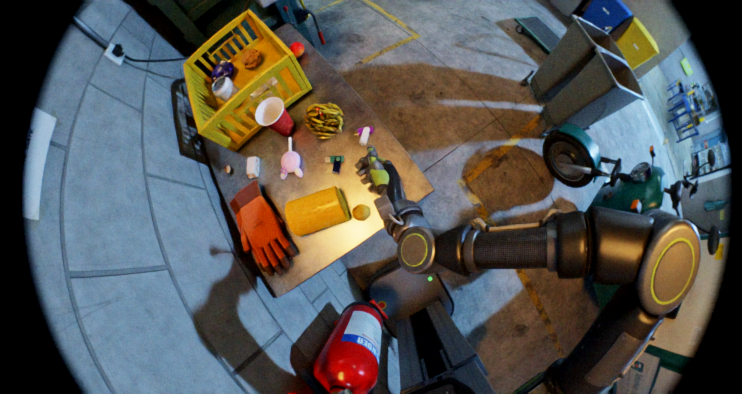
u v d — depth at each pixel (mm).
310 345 501
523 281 1263
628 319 79
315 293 758
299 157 534
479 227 244
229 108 417
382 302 1068
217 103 588
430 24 1586
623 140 1338
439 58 1522
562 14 1622
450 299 1057
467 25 1575
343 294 994
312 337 538
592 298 1174
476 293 1278
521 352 1176
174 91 522
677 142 1156
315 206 448
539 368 1128
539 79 1211
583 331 1132
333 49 1586
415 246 270
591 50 632
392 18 1615
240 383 233
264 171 554
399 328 951
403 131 1447
